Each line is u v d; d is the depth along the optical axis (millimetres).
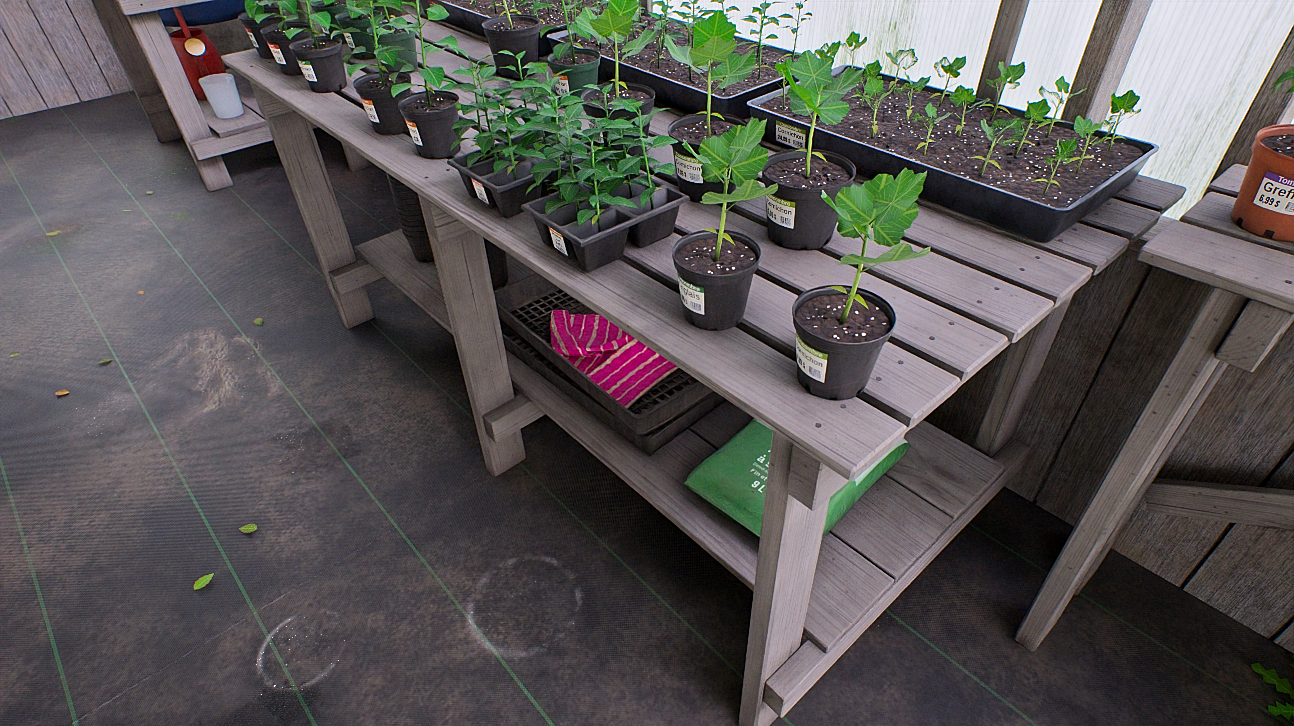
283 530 1582
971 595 1407
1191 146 1154
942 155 1069
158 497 1667
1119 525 1264
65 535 1594
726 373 784
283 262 2444
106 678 1341
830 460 691
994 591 1413
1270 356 1123
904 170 629
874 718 1236
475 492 1645
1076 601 1392
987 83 1114
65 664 1365
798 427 718
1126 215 1012
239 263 2448
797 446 720
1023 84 1295
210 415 1873
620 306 887
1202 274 823
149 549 1557
